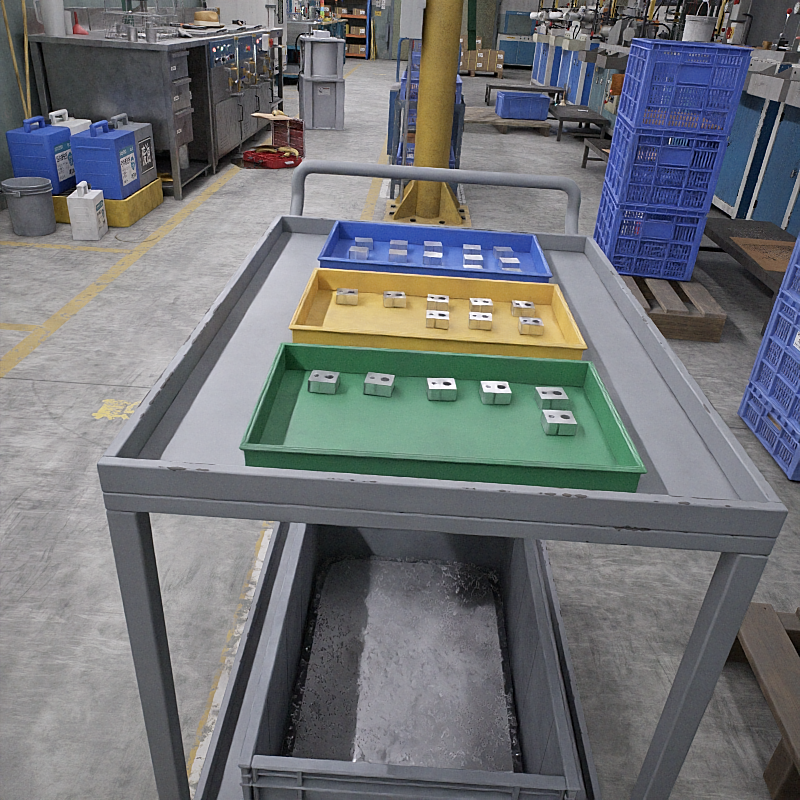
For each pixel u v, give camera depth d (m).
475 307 0.986
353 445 0.680
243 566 1.660
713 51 2.822
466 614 1.281
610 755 1.289
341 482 0.585
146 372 2.469
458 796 0.833
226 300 0.926
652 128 2.980
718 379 2.691
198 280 3.287
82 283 3.168
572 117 7.443
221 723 1.079
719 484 0.664
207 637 1.471
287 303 0.995
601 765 1.271
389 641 1.207
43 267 3.316
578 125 8.628
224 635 1.478
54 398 2.278
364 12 16.367
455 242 1.262
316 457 0.619
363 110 8.822
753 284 3.717
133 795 1.174
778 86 3.669
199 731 1.283
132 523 0.615
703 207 3.099
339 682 1.137
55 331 2.716
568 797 0.822
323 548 1.411
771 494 0.603
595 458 0.686
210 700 1.340
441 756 1.035
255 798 0.848
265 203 4.580
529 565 1.136
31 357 2.517
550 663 0.967
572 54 9.780
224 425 0.704
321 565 1.388
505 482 0.628
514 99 7.848
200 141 5.179
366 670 1.160
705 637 0.661
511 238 1.254
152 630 0.680
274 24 7.381
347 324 0.935
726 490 0.657
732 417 2.435
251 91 6.137
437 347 0.850
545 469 0.621
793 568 1.768
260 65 6.417
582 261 1.247
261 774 0.826
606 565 1.737
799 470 2.079
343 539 1.398
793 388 2.128
